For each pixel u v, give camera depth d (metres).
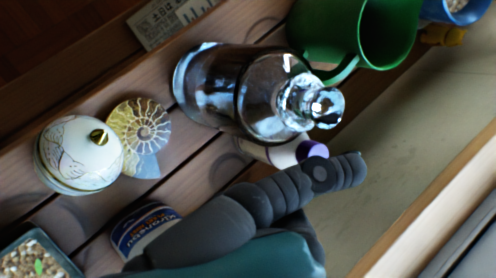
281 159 0.575
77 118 0.490
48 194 0.539
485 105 0.714
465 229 0.611
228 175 0.668
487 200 0.632
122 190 0.585
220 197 0.177
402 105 0.810
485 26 0.892
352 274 0.544
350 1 0.567
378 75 0.796
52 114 0.882
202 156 0.638
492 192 0.639
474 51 0.842
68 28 1.054
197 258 0.154
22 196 0.525
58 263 0.525
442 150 0.677
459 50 0.867
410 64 0.834
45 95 0.869
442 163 0.656
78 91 0.902
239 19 0.627
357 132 0.807
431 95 0.795
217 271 0.151
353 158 0.206
